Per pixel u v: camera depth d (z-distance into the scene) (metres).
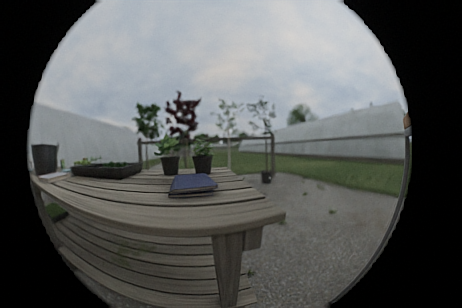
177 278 0.363
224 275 0.198
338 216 0.882
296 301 0.197
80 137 3.068
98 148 4.198
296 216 1.218
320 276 0.305
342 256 0.352
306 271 0.416
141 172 0.702
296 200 1.658
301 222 1.065
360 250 0.260
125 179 0.494
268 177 2.776
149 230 0.172
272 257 0.682
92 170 0.436
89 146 3.559
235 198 0.312
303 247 0.681
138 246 0.546
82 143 3.122
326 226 0.824
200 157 0.611
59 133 1.788
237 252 0.201
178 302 0.207
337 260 0.349
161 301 0.188
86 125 3.798
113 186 0.365
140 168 0.707
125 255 0.418
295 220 1.140
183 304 0.200
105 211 0.179
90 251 0.280
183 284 0.327
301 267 0.475
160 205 0.270
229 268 0.199
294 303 0.188
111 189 0.336
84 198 0.199
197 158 0.614
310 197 1.634
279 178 3.116
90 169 0.432
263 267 0.595
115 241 0.507
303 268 0.457
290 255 0.644
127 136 7.990
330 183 1.981
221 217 0.219
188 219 0.211
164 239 0.689
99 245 0.385
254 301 0.215
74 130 2.757
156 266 0.416
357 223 0.578
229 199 0.308
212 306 0.205
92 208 0.169
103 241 0.445
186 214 0.231
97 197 0.239
